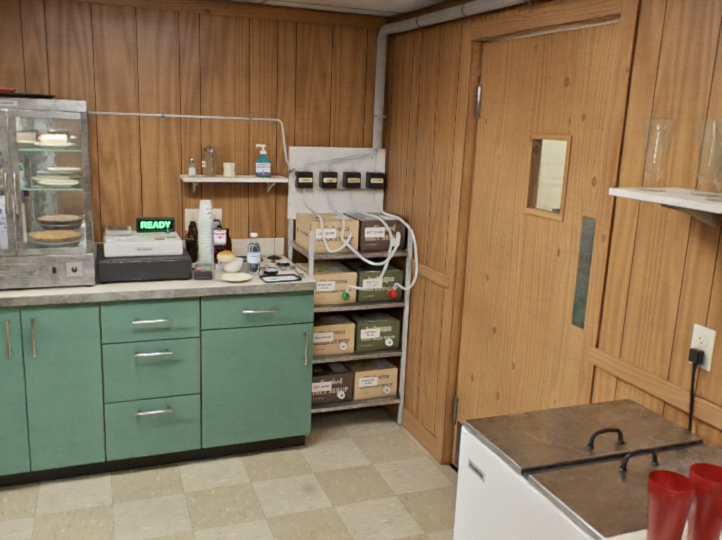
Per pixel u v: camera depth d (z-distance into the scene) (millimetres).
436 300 3444
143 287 3071
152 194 3579
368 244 3620
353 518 2966
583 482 1605
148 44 3417
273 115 3711
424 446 3617
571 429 1880
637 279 2153
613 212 2234
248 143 3697
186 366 3192
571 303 2522
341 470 3361
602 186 2265
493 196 2986
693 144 1933
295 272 3480
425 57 3449
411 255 3666
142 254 3208
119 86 3412
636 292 2159
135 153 3506
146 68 3438
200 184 3654
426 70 3445
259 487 3180
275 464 3393
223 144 3651
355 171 3890
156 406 3183
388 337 3785
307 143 3811
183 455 3377
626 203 2184
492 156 2981
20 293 2897
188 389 3220
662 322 2065
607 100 2304
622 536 1353
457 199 3175
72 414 3056
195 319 3159
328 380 3712
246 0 3464
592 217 2396
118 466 3274
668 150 2017
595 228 2305
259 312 3217
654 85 2058
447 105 3256
